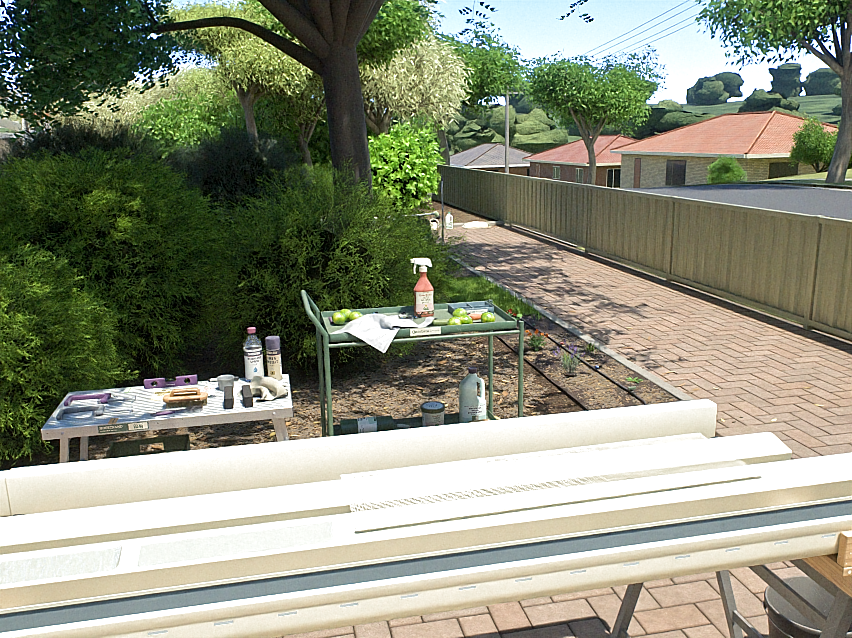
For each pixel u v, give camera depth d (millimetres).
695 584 2699
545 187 11455
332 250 4814
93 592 1377
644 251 8606
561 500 1562
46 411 3771
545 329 6071
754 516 1514
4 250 4168
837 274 5708
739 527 1512
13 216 4505
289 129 19442
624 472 1734
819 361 5238
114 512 1566
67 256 4453
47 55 6091
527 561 1302
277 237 4737
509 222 13221
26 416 3661
